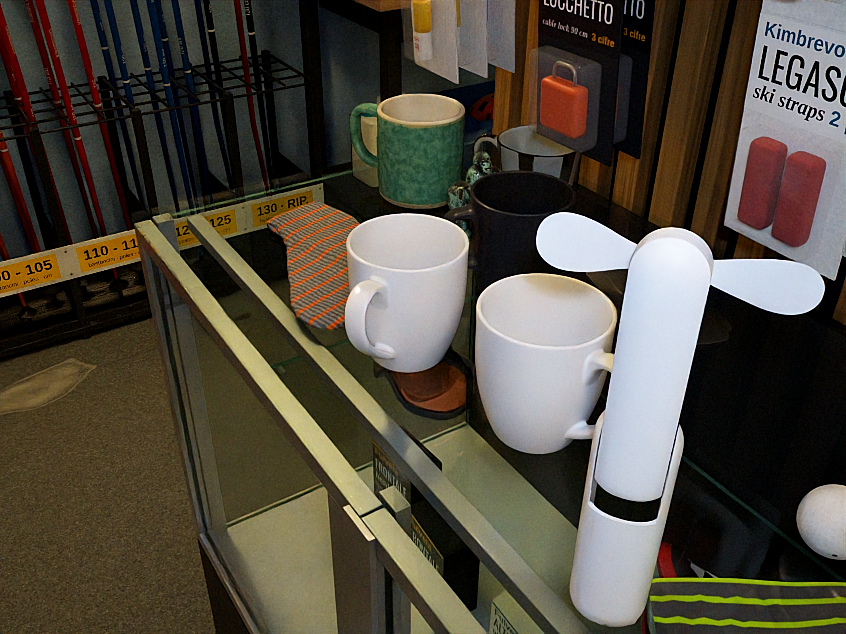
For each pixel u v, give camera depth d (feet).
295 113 9.272
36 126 6.843
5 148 7.038
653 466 1.236
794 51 1.652
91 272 7.620
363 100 9.667
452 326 2.034
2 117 7.127
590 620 1.475
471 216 2.295
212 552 3.541
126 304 8.145
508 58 2.812
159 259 2.672
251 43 7.474
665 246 1.065
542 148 2.989
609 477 1.277
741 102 2.449
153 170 8.691
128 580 5.590
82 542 5.858
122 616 5.355
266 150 8.109
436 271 1.894
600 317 1.820
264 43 8.701
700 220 2.711
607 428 1.239
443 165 2.790
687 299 1.077
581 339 1.901
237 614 3.389
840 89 1.597
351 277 1.984
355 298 1.841
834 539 1.550
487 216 2.246
